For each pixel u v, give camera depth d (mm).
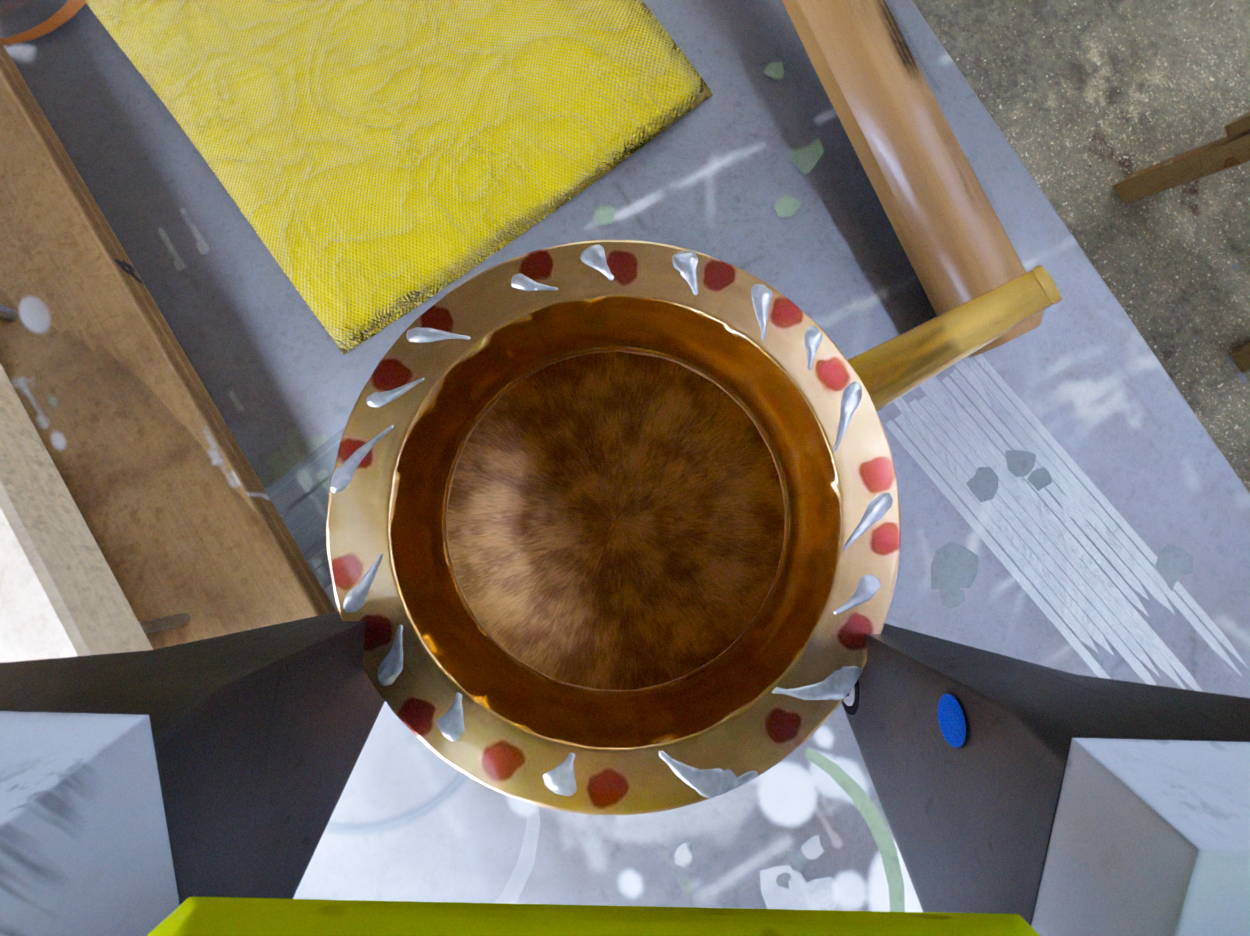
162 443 184
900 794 77
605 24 208
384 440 90
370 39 208
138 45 205
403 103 206
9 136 192
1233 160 975
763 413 104
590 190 208
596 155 204
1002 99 1179
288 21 207
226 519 182
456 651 92
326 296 199
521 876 184
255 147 203
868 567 90
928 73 216
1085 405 205
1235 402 1127
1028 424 204
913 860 73
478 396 102
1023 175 213
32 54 208
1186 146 1179
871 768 86
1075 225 1156
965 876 62
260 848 63
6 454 147
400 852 184
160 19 206
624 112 204
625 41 208
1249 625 198
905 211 189
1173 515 202
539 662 160
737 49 215
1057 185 1163
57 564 143
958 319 107
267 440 196
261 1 208
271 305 201
